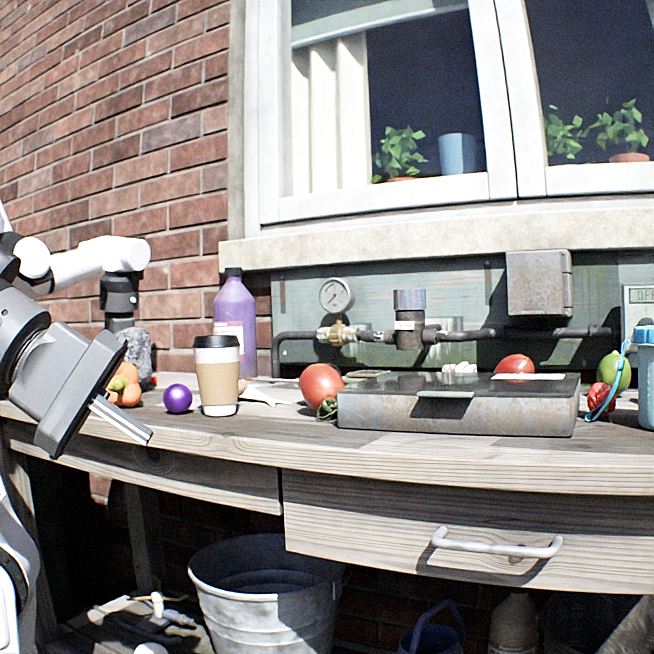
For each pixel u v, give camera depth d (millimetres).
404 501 588
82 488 1693
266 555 1105
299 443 611
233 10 1328
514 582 531
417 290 940
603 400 633
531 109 1031
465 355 1060
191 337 1414
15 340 441
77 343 467
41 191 1738
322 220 1285
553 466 476
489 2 1048
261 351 1314
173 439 695
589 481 460
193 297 1402
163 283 1453
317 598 884
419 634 815
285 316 1249
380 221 1217
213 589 861
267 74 1327
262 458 628
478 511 549
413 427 640
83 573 1737
